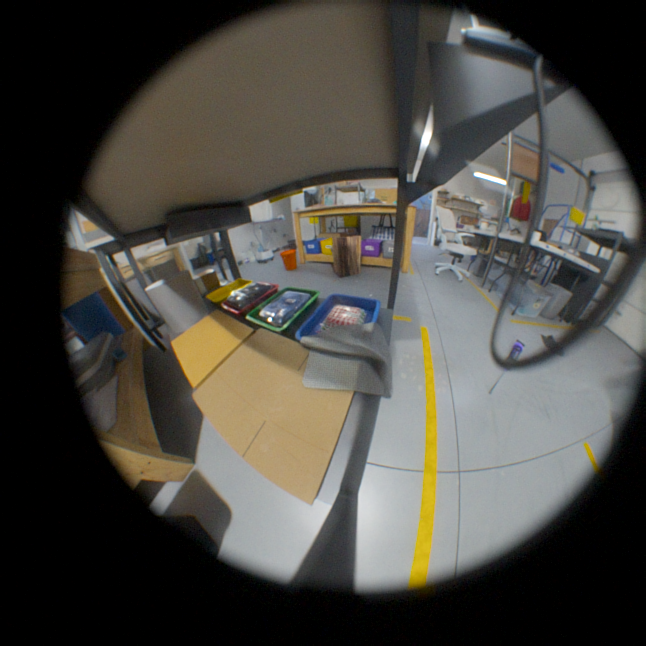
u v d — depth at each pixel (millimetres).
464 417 342
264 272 1858
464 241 3730
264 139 171
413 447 290
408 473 217
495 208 3013
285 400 246
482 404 364
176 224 287
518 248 1423
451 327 827
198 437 186
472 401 390
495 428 260
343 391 283
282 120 131
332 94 94
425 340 745
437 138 143
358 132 202
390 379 367
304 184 515
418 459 252
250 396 234
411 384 516
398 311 1012
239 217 611
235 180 318
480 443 237
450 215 1613
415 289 1336
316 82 69
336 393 277
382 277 1604
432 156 210
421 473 210
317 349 392
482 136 97
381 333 509
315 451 160
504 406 318
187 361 271
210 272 855
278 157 266
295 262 1892
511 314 883
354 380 307
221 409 181
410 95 71
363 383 311
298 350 386
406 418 388
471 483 136
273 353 365
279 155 257
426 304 1091
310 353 377
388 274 1695
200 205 393
